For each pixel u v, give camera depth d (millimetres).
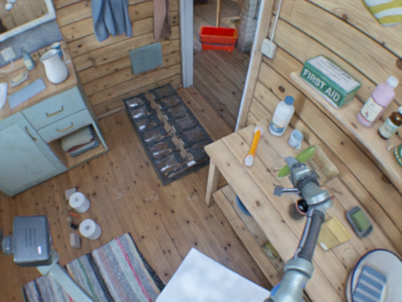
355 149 882
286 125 1119
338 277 756
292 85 1091
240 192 996
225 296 779
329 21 740
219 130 2126
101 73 1859
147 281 1367
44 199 1690
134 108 2089
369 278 718
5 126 1174
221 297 777
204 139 1893
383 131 644
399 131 658
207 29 2918
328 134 1000
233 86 2498
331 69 759
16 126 1222
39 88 1231
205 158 1794
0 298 1176
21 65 1377
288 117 1060
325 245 802
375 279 710
